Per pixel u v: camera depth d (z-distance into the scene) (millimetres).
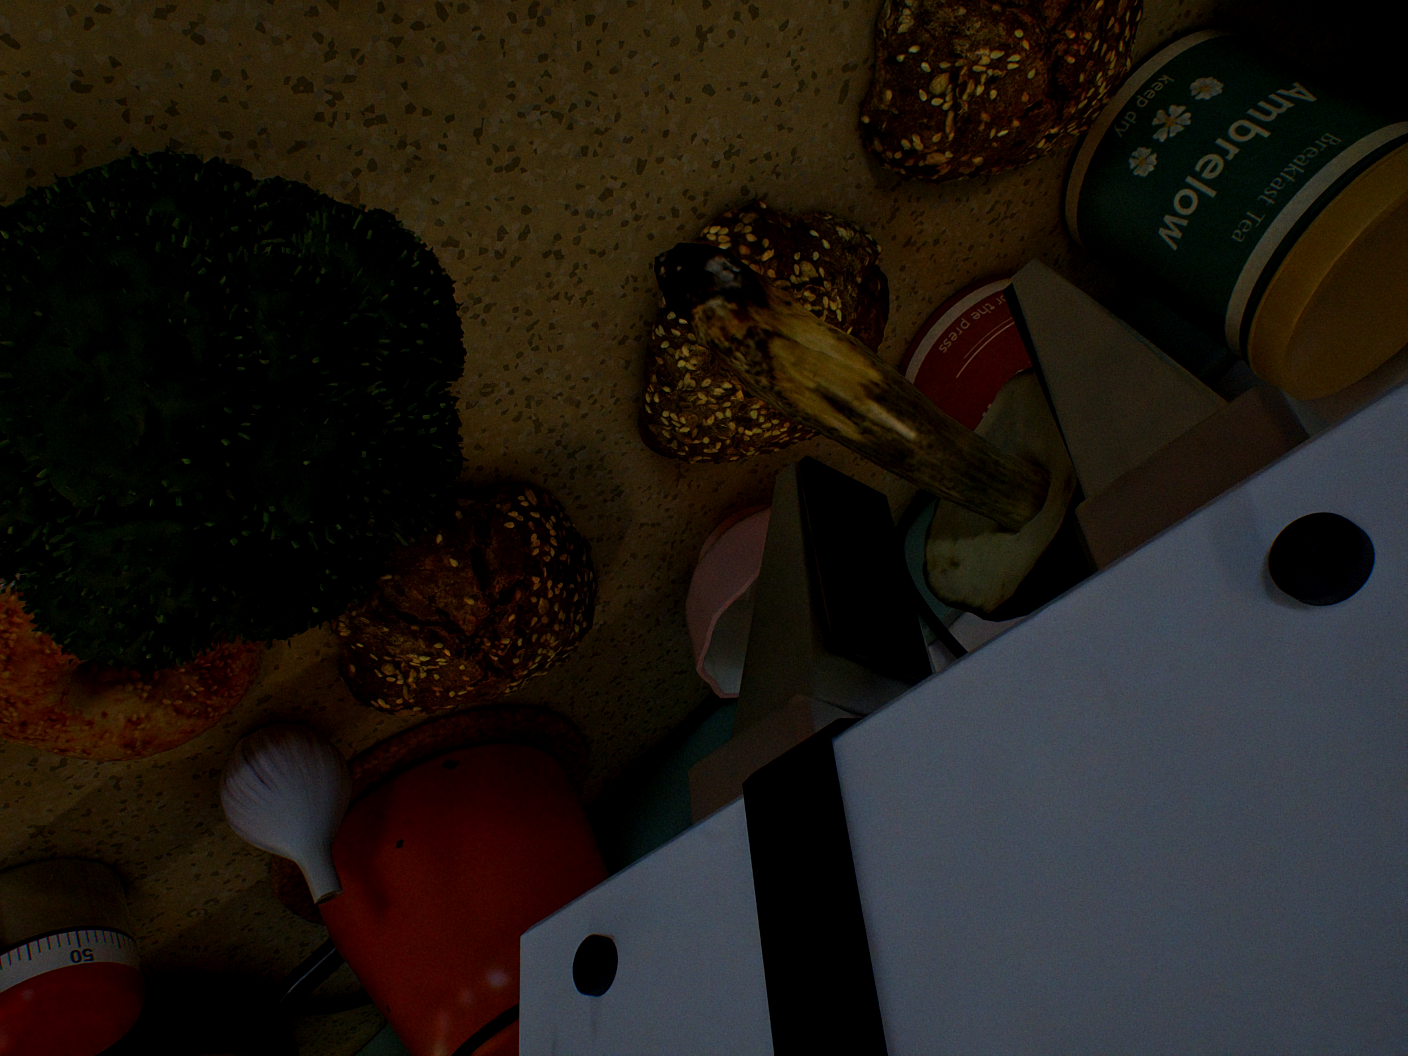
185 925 548
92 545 251
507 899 504
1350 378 483
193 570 256
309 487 261
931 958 89
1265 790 74
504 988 482
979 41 392
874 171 450
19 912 451
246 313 258
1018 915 85
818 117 419
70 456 240
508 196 378
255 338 257
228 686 410
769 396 151
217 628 280
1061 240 535
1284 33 517
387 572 437
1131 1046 75
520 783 542
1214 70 464
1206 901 74
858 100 423
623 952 120
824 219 443
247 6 303
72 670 380
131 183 267
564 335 427
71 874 469
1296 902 70
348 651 469
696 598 521
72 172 308
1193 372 564
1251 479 83
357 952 520
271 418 260
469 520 441
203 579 258
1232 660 79
